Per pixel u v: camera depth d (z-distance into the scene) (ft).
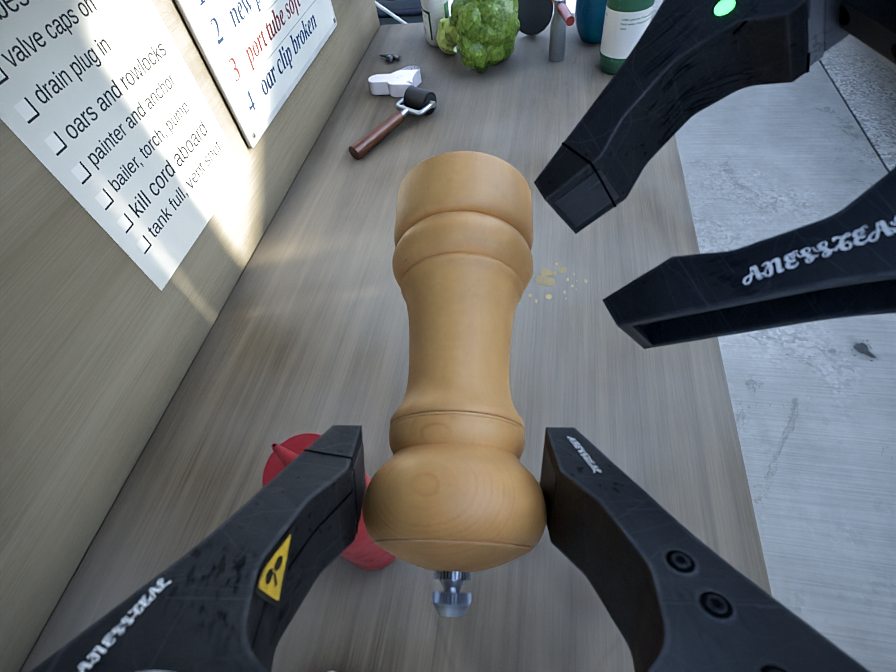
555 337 1.637
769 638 0.265
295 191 2.328
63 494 1.307
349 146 2.515
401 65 3.012
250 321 1.846
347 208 2.200
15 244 1.149
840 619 3.323
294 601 0.360
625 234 1.893
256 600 0.297
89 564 1.356
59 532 1.303
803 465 3.963
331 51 2.717
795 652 0.258
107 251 1.394
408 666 1.125
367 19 3.206
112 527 1.414
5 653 1.184
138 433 1.545
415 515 0.383
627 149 0.475
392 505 0.395
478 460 0.408
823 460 3.968
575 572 1.203
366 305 1.826
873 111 6.681
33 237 1.189
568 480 0.393
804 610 3.377
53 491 1.279
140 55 1.461
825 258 0.319
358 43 3.083
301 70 2.356
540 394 1.513
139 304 1.517
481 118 2.530
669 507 1.269
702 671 0.248
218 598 0.284
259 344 1.771
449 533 0.377
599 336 1.619
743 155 6.436
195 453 1.529
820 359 4.517
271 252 2.076
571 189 0.476
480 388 0.460
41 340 1.224
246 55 1.926
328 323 1.794
